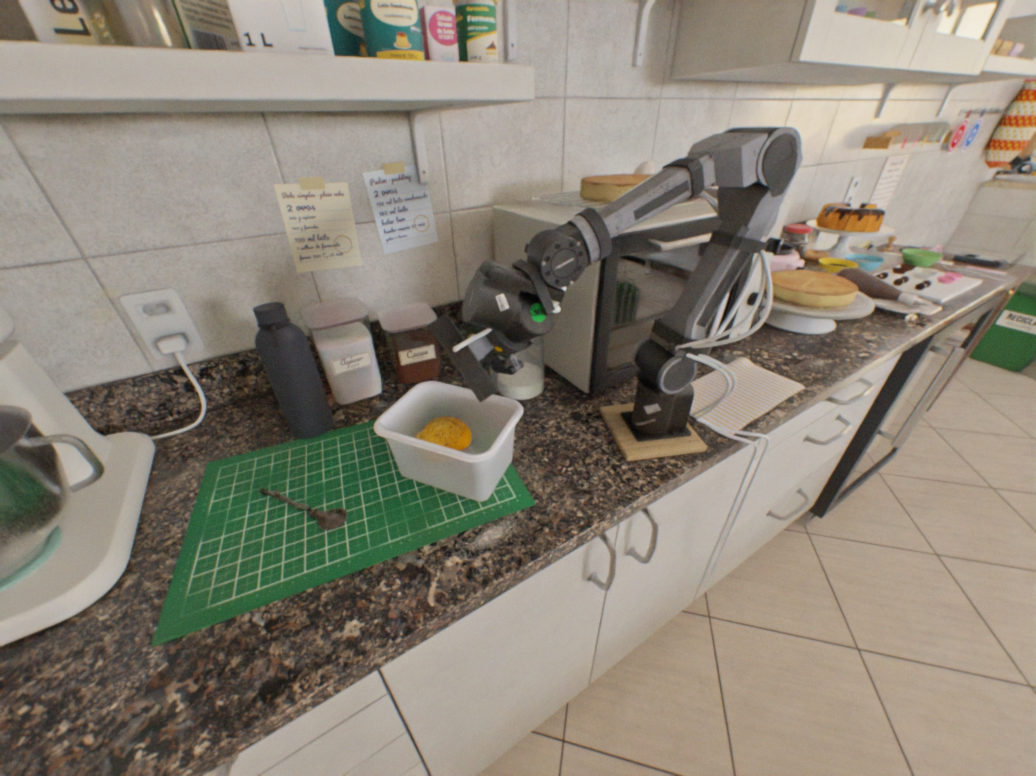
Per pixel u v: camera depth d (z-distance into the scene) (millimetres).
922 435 1989
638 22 870
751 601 1325
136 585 475
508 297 457
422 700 584
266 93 424
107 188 578
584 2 799
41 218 558
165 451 678
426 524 534
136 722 364
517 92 556
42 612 420
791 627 1254
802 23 736
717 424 695
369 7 477
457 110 769
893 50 894
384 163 744
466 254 916
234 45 523
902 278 1220
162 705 374
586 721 1070
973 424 2049
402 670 518
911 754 997
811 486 1297
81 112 520
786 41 763
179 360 698
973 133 2019
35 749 349
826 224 1461
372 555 497
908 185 1965
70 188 560
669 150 1085
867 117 1507
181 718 365
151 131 575
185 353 714
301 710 383
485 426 635
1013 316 2374
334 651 409
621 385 812
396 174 763
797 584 1369
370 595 458
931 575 1383
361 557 495
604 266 618
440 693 604
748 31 810
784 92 1213
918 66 976
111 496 547
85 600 442
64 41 417
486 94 536
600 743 1031
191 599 456
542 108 853
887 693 1104
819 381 805
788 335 980
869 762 987
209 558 500
